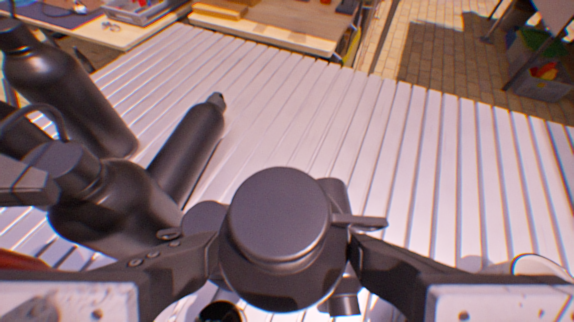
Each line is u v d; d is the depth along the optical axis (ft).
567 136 1.916
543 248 1.347
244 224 0.311
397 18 8.689
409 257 0.322
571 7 4.716
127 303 0.181
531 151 1.781
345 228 0.439
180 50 2.457
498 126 1.931
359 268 0.372
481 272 1.224
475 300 0.184
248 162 1.639
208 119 1.526
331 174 1.602
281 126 1.854
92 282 0.192
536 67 6.030
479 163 1.719
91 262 1.257
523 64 6.185
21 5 3.286
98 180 0.650
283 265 0.292
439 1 9.778
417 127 1.894
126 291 0.183
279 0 3.272
